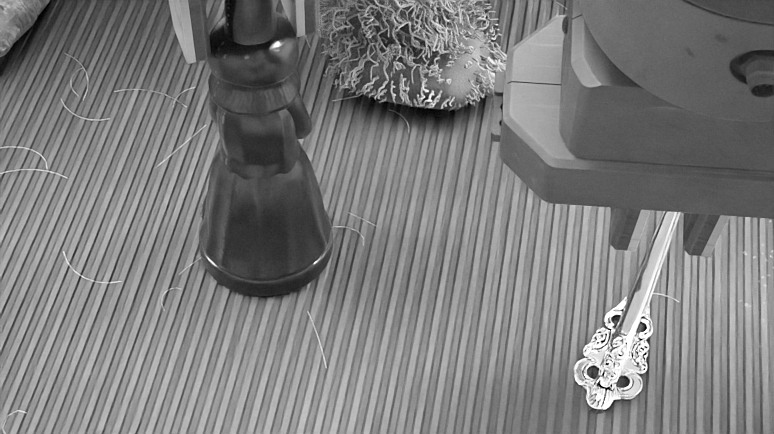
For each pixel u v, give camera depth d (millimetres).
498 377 574
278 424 558
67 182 641
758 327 593
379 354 581
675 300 602
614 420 562
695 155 441
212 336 586
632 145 440
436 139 663
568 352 583
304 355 580
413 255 616
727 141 433
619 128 432
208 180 643
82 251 615
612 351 577
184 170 647
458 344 585
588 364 576
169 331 587
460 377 574
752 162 442
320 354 580
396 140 662
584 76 417
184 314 593
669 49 375
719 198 457
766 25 354
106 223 625
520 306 598
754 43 360
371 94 658
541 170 456
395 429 557
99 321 590
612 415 563
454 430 557
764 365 580
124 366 575
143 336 585
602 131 434
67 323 589
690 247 522
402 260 614
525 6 726
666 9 363
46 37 705
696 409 566
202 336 586
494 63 659
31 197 635
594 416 563
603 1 386
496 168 651
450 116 673
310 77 689
